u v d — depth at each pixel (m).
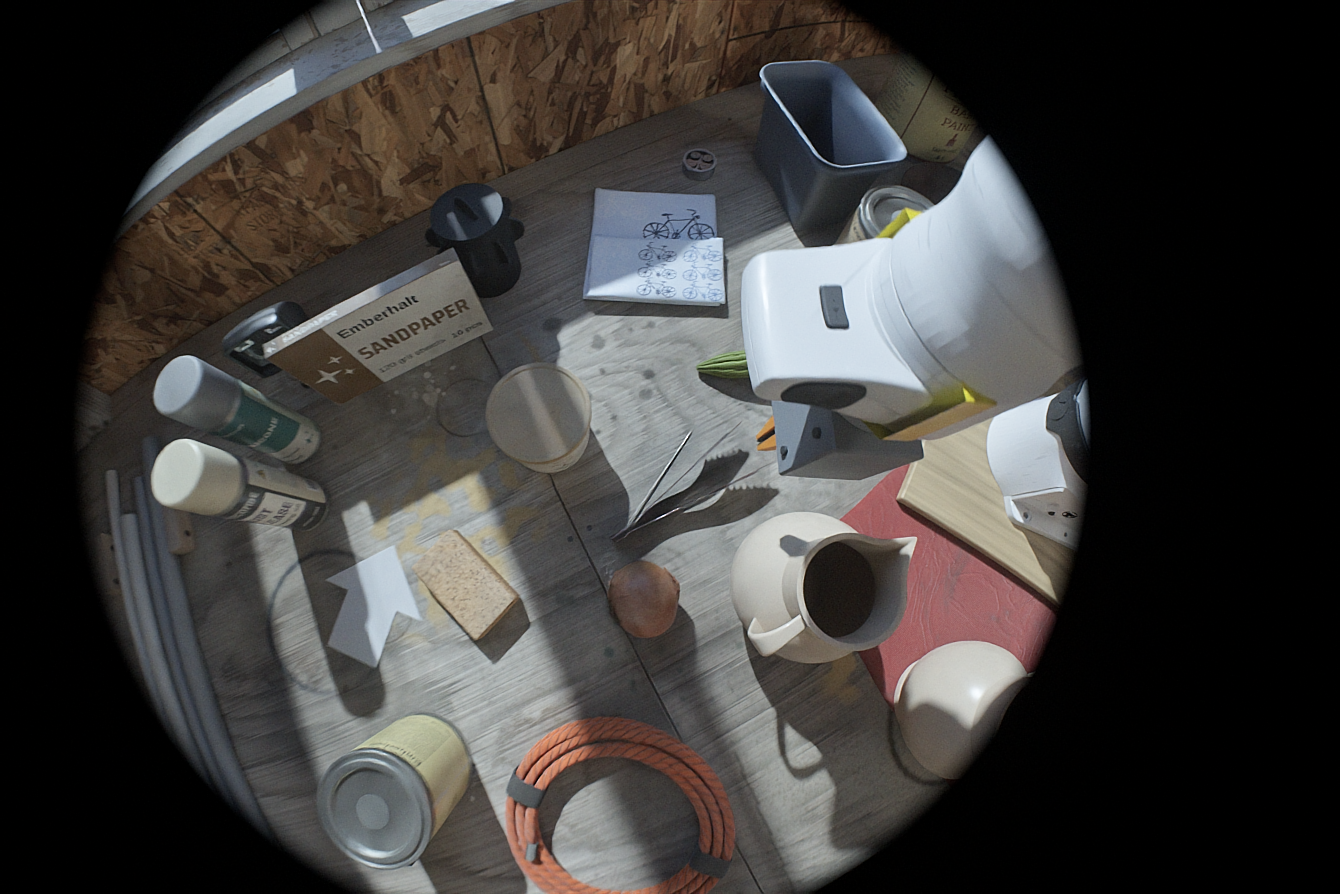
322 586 0.515
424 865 0.419
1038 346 0.118
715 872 0.381
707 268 0.580
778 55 0.677
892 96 0.586
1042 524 0.448
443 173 0.630
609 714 0.456
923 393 0.157
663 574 0.439
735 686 0.455
